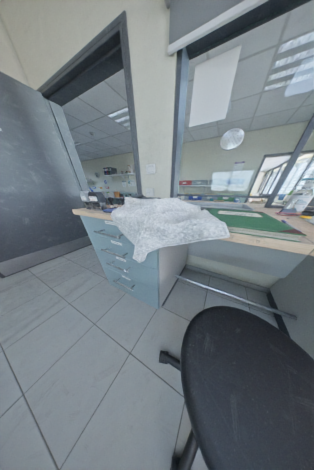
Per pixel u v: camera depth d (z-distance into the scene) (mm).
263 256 768
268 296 883
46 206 1164
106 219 454
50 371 514
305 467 156
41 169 1062
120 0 528
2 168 883
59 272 1135
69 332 656
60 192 1230
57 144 1108
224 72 549
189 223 290
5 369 518
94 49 651
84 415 414
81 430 388
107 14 568
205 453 167
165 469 336
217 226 258
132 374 509
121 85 1417
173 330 673
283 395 212
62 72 795
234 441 172
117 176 4571
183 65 561
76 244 1528
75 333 652
